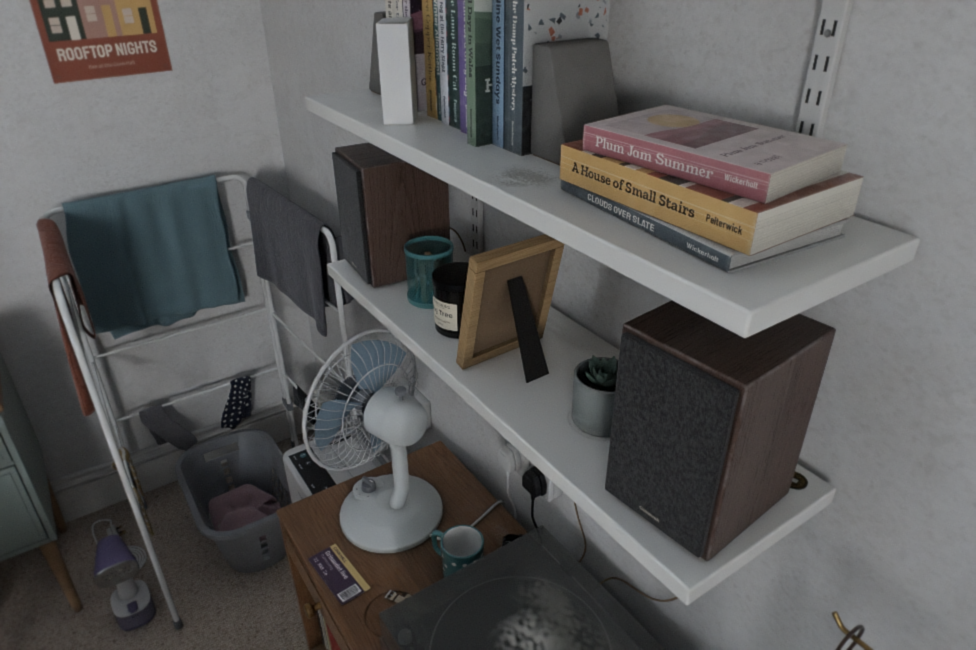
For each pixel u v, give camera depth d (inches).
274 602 78.94
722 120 26.68
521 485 57.71
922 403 26.89
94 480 89.33
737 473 25.25
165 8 72.54
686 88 32.04
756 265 22.65
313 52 68.52
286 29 72.94
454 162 32.49
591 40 31.70
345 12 59.87
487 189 29.86
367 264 46.73
